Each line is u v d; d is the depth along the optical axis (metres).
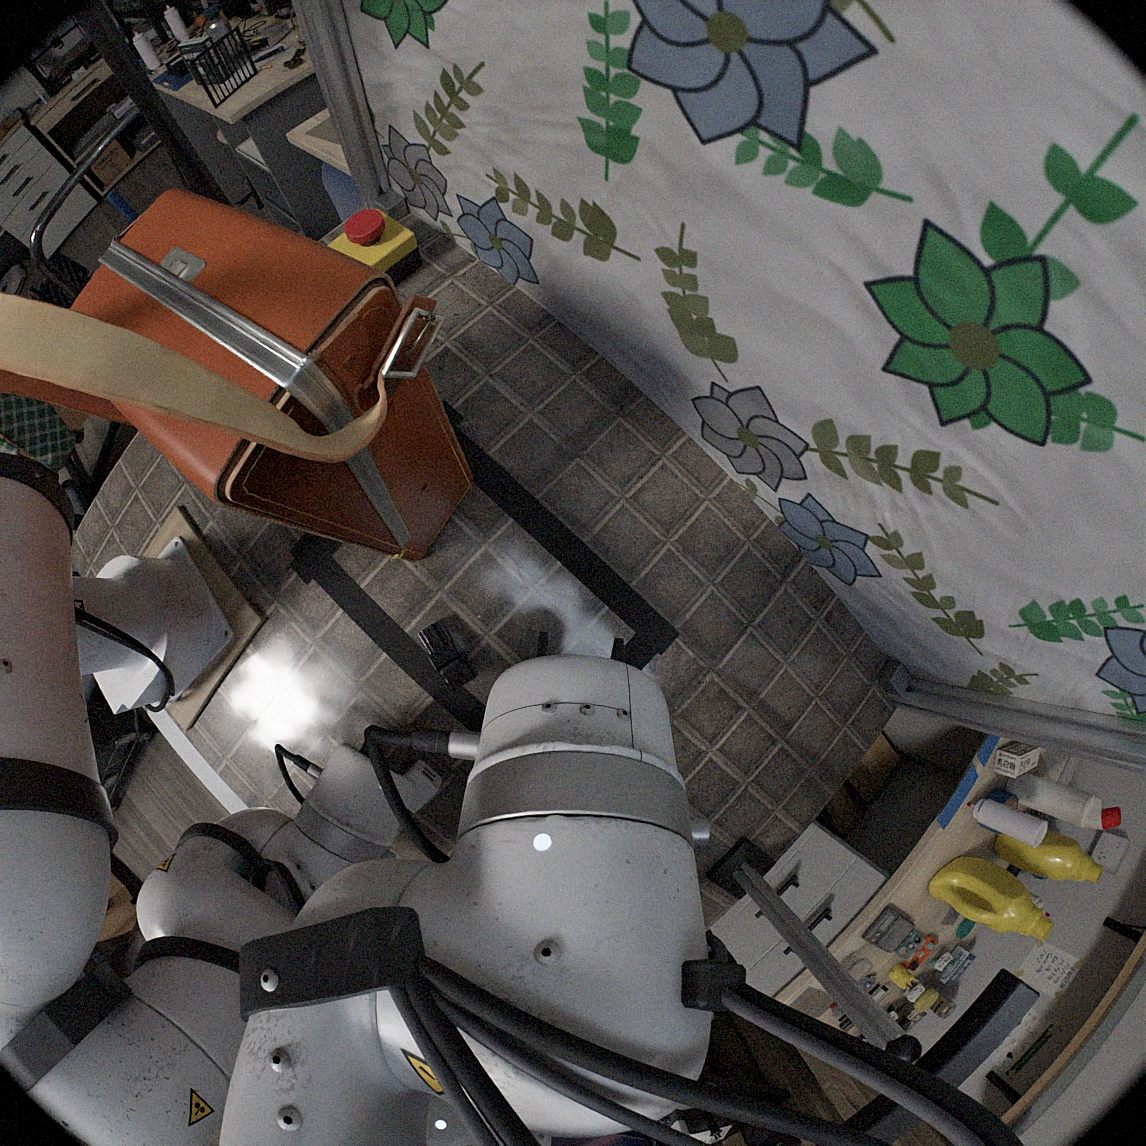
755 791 0.427
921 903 0.603
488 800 0.119
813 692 0.439
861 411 0.241
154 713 0.358
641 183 0.211
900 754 1.356
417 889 0.098
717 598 0.429
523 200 0.289
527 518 0.412
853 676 0.446
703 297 0.265
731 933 0.822
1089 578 0.159
